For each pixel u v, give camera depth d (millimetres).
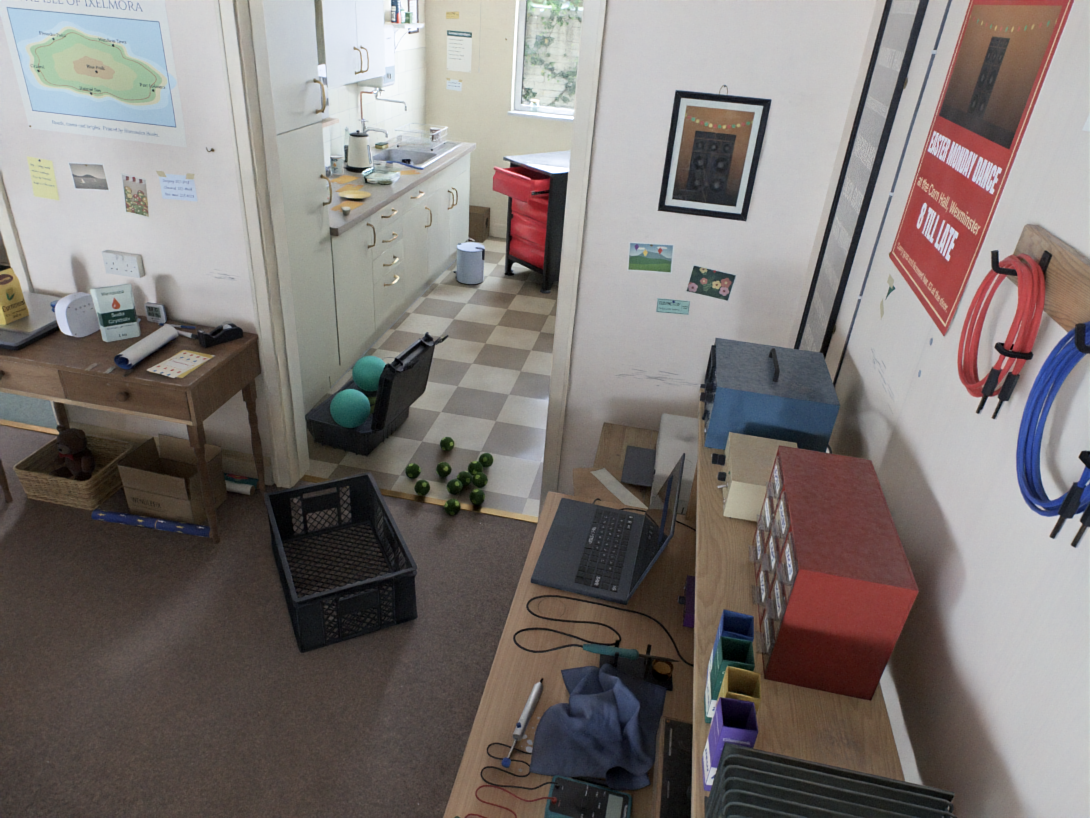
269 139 2606
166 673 2334
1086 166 831
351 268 3865
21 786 1987
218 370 2641
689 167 2268
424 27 5918
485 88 6063
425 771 2107
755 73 2116
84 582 2645
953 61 1312
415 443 3590
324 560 2832
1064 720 715
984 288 942
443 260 5454
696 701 985
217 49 2386
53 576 2660
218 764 2081
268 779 2053
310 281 3436
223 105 2471
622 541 1832
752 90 2138
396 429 3689
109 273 2840
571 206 2385
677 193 2311
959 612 964
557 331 2603
